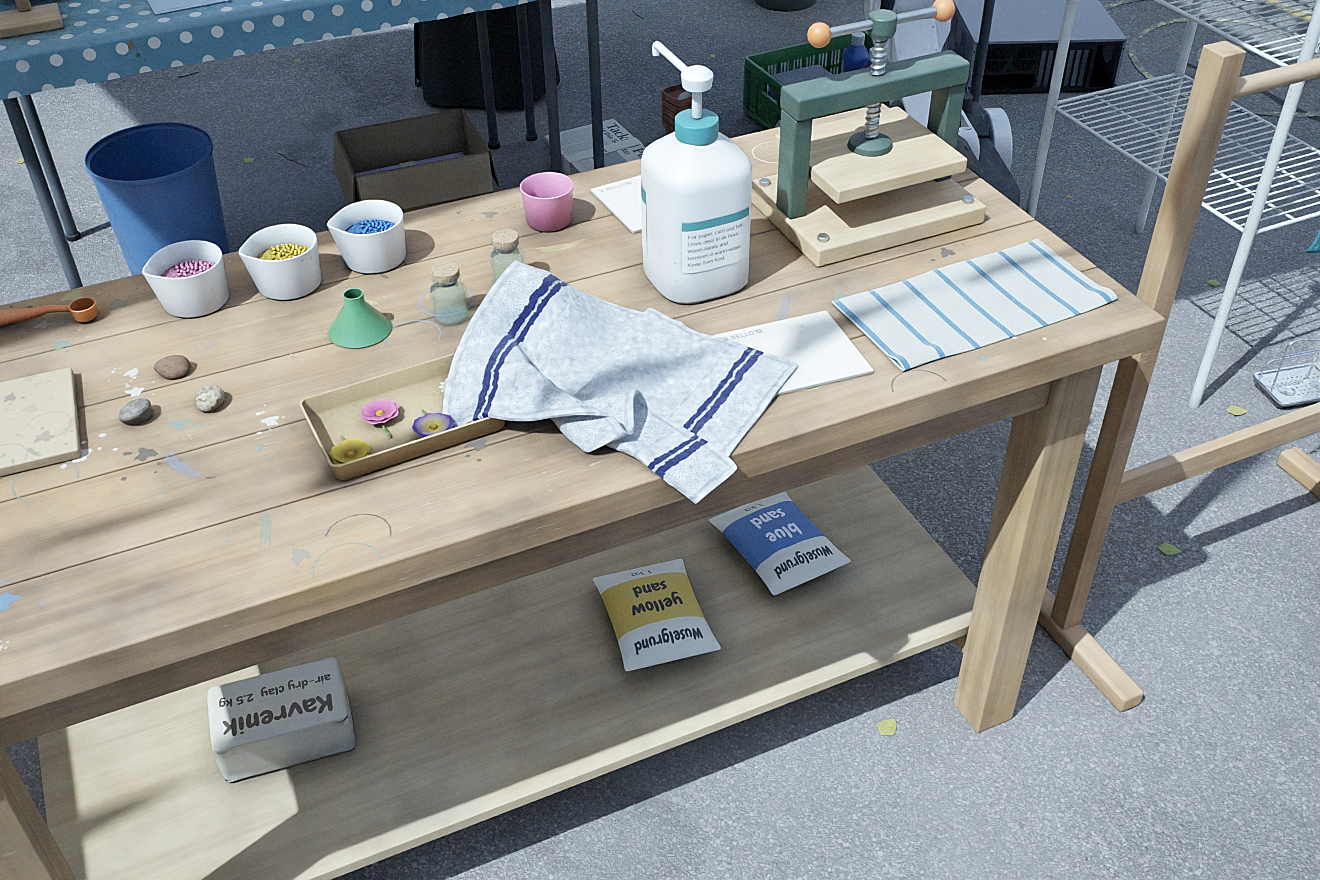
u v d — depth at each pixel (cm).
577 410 140.3
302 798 181.8
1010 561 187.1
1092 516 206.2
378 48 414.5
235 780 183.3
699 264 159.6
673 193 153.5
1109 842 195.8
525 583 212.6
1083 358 158.2
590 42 299.7
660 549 218.2
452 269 157.5
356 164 335.8
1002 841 196.1
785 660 199.8
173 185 292.1
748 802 201.6
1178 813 199.5
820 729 212.0
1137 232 326.1
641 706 193.4
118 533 133.5
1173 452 263.1
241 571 129.2
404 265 171.5
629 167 190.6
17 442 142.4
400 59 408.1
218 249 162.9
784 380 150.3
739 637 203.4
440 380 151.8
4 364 155.5
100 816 179.9
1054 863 193.2
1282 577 236.7
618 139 351.5
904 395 149.4
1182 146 166.9
